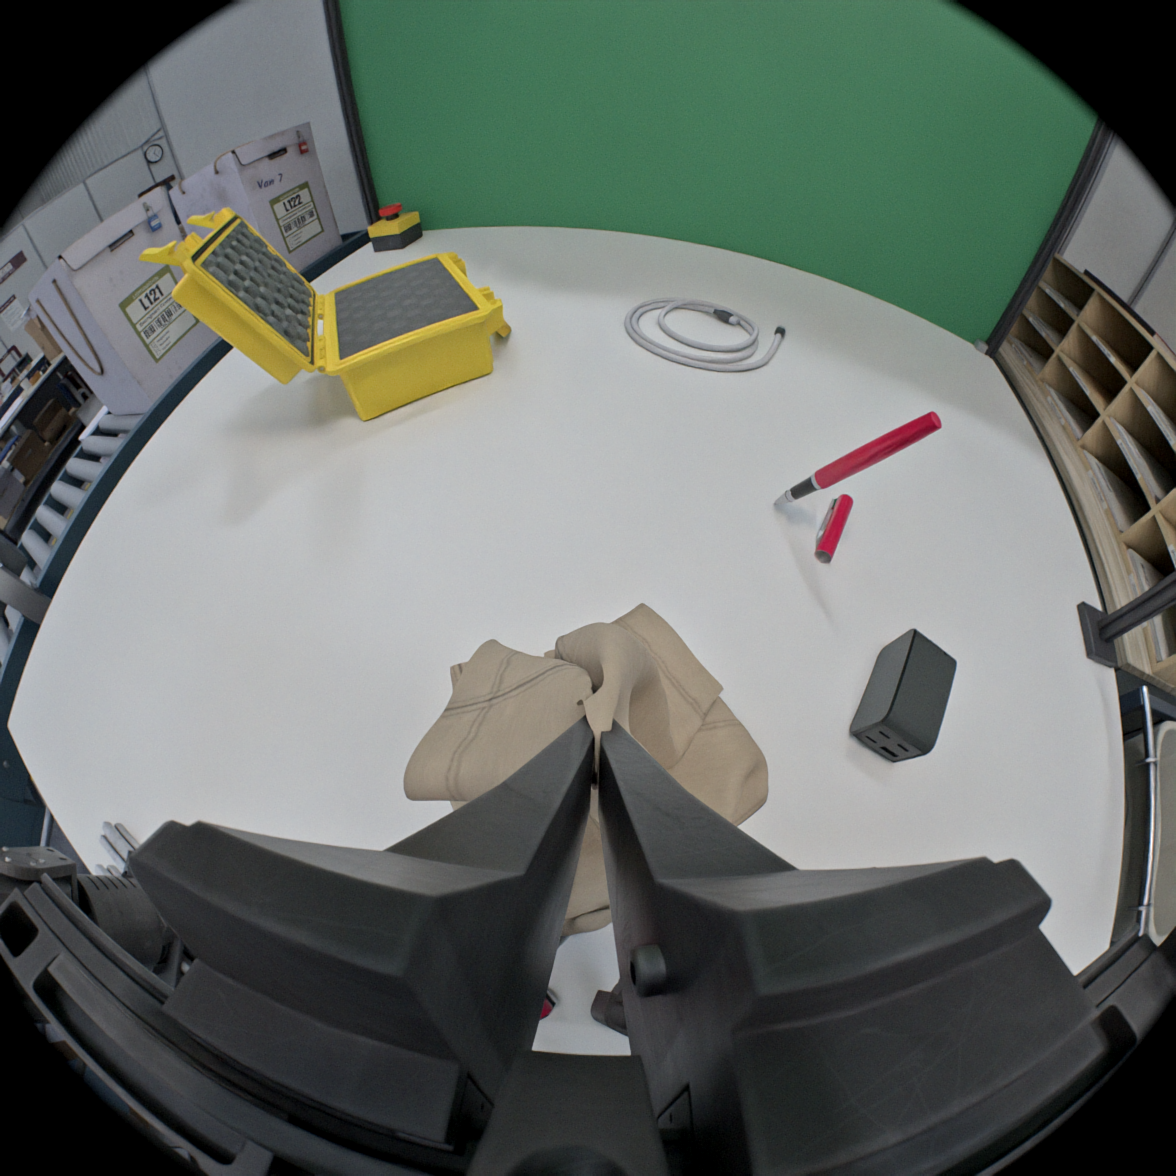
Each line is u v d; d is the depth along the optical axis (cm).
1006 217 27.5
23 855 5.7
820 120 29.3
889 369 39.9
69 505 47.4
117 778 18.6
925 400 37.8
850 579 26.9
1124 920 15.8
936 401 38.1
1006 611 26.1
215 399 37.4
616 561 27.1
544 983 5.2
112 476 45.5
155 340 46.8
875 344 42.5
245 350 21.6
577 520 28.4
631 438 31.9
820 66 21.7
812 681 23.8
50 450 149.7
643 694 18.2
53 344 101.2
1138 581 34.5
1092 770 19.5
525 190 50.7
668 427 32.6
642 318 40.7
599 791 8.2
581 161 44.8
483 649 19.2
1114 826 16.7
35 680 20.6
